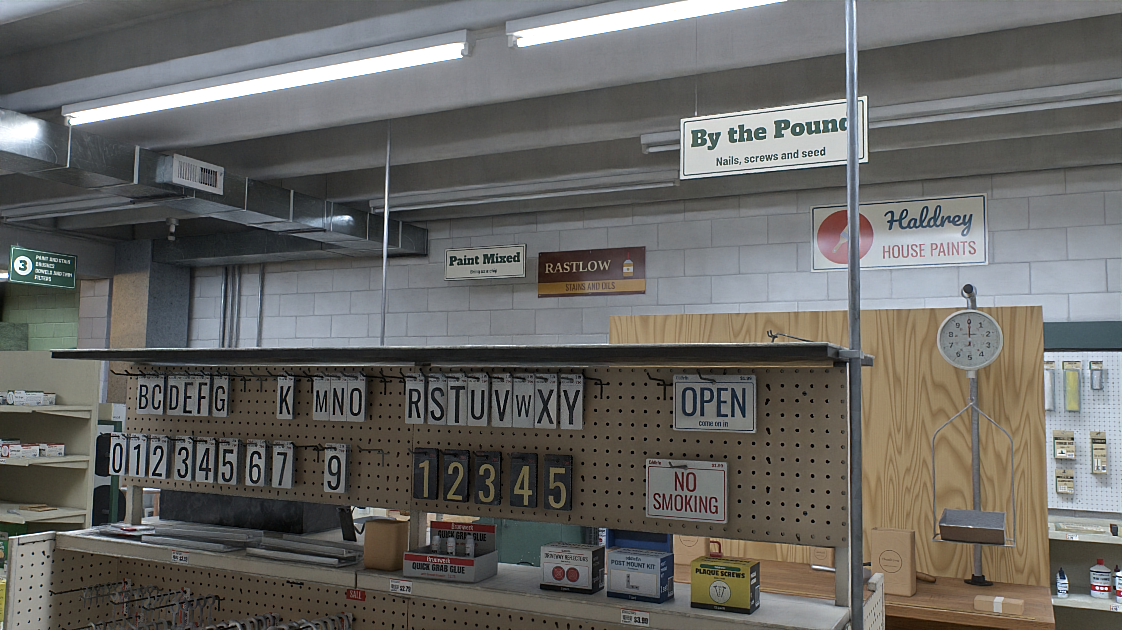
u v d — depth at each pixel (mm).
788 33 3823
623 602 1545
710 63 3979
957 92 4299
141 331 8405
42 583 2134
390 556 1777
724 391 1619
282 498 2121
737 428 1603
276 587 2074
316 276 8233
